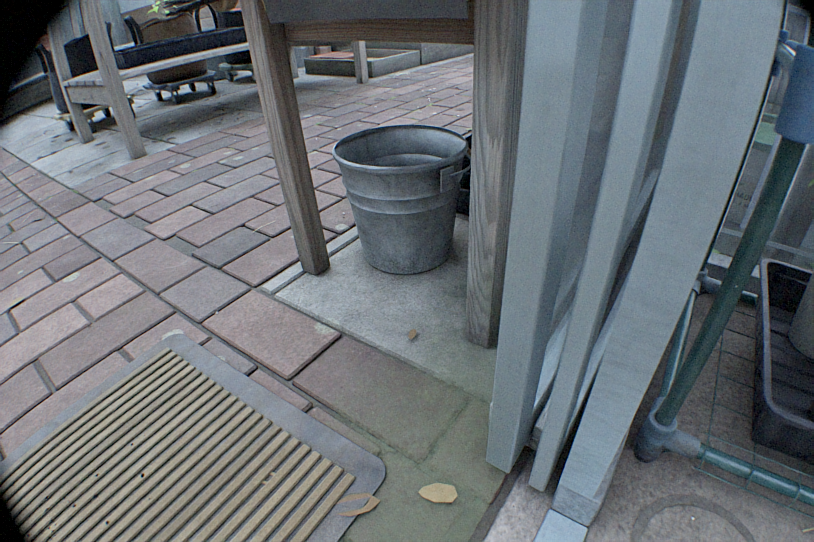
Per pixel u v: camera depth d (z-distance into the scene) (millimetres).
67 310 634
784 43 350
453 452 425
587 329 249
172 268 722
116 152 1343
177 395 482
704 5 132
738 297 274
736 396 464
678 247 188
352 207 648
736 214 791
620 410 262
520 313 273
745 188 754
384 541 357
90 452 419
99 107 1590
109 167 1213
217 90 2133
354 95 1790
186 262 736
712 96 148
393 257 659
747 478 344
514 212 234
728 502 365
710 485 381
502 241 452
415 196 582
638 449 399
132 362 531
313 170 1074
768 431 338
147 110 1876
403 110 1540
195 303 637
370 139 699
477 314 515
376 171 551
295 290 659
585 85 194
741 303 599
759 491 370
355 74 2158
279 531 357
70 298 660
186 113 1732
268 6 382
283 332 579
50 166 1303
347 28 438
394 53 2421
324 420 460
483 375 505
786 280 486
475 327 530
